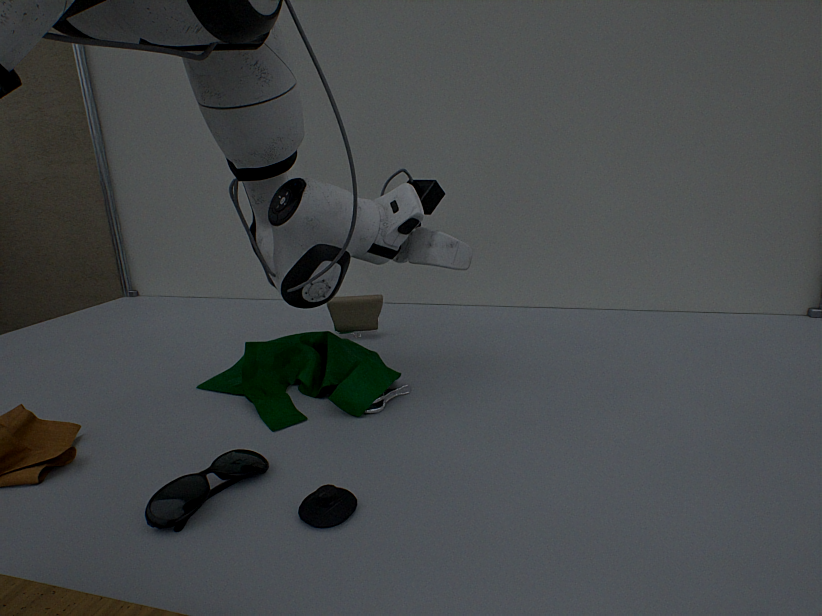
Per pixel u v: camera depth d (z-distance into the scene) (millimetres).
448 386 818
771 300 1113
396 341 1044
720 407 713
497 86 1137
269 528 506
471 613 400
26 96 1773
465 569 444
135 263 1527
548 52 1093
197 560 468
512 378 839
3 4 258
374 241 706
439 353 966
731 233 1097
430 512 520
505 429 677
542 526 493
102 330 1207
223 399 805
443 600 413
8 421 675
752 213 1077
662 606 399
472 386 815
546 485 556
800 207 1052
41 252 1945
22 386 890
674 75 1045
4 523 530
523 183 1179
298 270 669
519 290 1250
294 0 1199
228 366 944
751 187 1065
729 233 1098
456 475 581
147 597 428
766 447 611
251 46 458
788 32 979
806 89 996
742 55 1007
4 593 418
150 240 1491
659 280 1161
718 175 1074
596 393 772
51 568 465
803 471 562
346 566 453
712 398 741
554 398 761
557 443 638
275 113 527
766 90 1013
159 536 501
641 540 470
